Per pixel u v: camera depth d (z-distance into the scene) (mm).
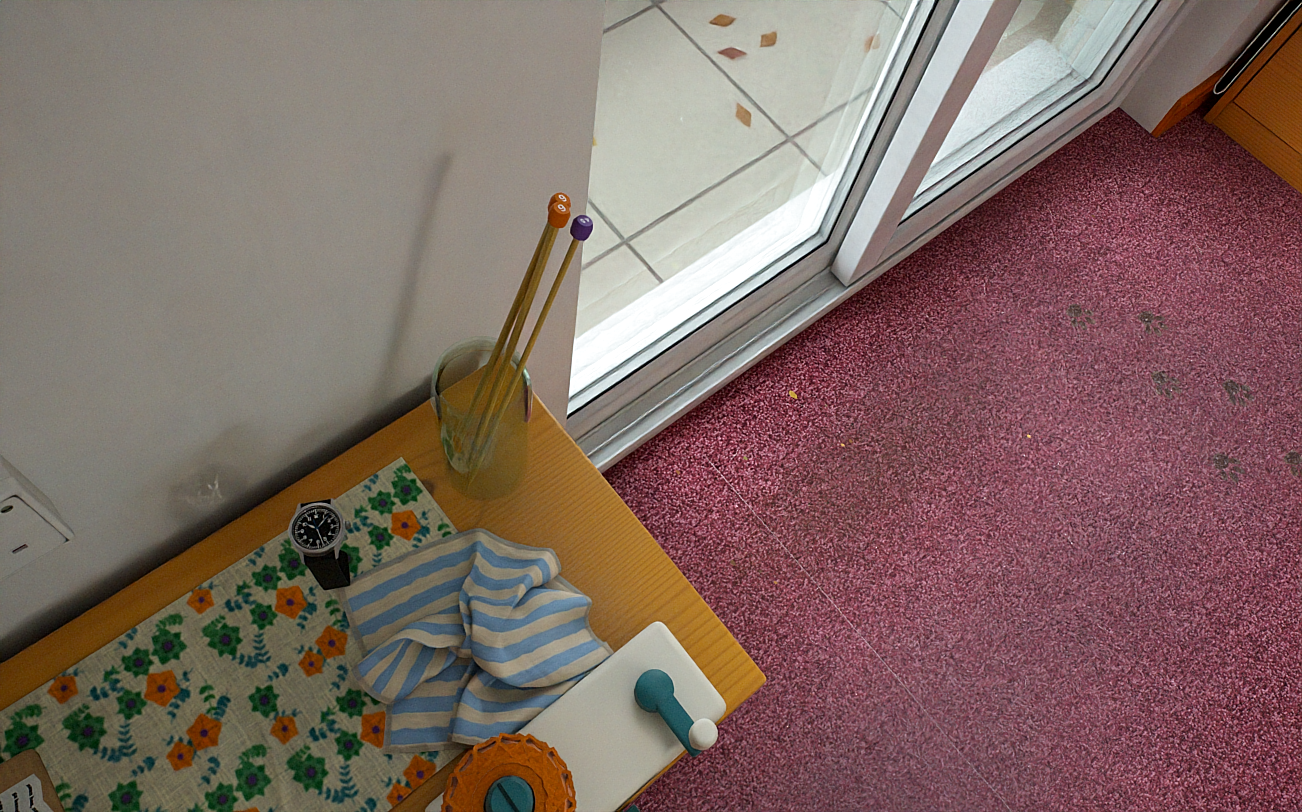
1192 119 2385
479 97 659
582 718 749
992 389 2011
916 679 1742
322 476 843
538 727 743
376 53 573
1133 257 2192
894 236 1994
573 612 796
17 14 432
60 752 735
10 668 756
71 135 488
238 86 529
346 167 626
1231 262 2214
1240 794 1724
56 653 763
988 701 1741
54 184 503
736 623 1748
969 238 2168
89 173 510
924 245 2147
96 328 593
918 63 1576
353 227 674
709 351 1932
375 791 744
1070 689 1766
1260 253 2233
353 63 567
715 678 807
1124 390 2044
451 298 825
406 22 571
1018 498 1913
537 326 700
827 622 1767
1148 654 1810
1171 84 2255
